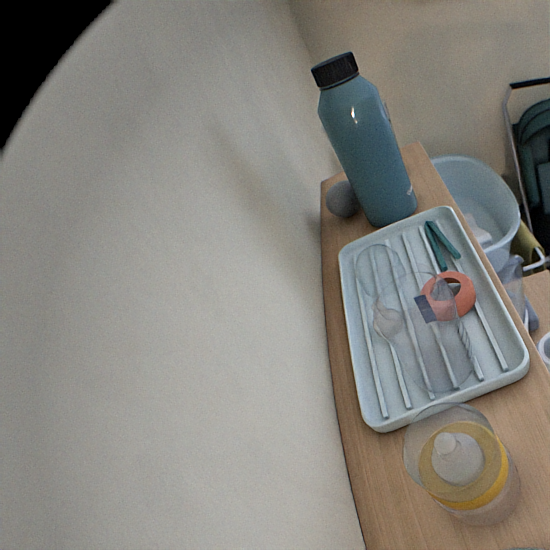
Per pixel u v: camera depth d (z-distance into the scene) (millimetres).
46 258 60
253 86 331
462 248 462
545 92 1377
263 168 348
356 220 540
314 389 350
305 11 693
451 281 425
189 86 169
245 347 241
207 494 153
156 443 127
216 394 190
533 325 1007
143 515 104
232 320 231
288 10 610
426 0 834
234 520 167
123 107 89
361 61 997
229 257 243
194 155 193
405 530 322
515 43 1115
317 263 487
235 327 233
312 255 473
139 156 122
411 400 374
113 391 105
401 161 448
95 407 91
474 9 924
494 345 381
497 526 314
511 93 1344
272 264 329
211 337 199
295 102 565
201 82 189
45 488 54
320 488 286
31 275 51
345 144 377
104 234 101
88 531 70
